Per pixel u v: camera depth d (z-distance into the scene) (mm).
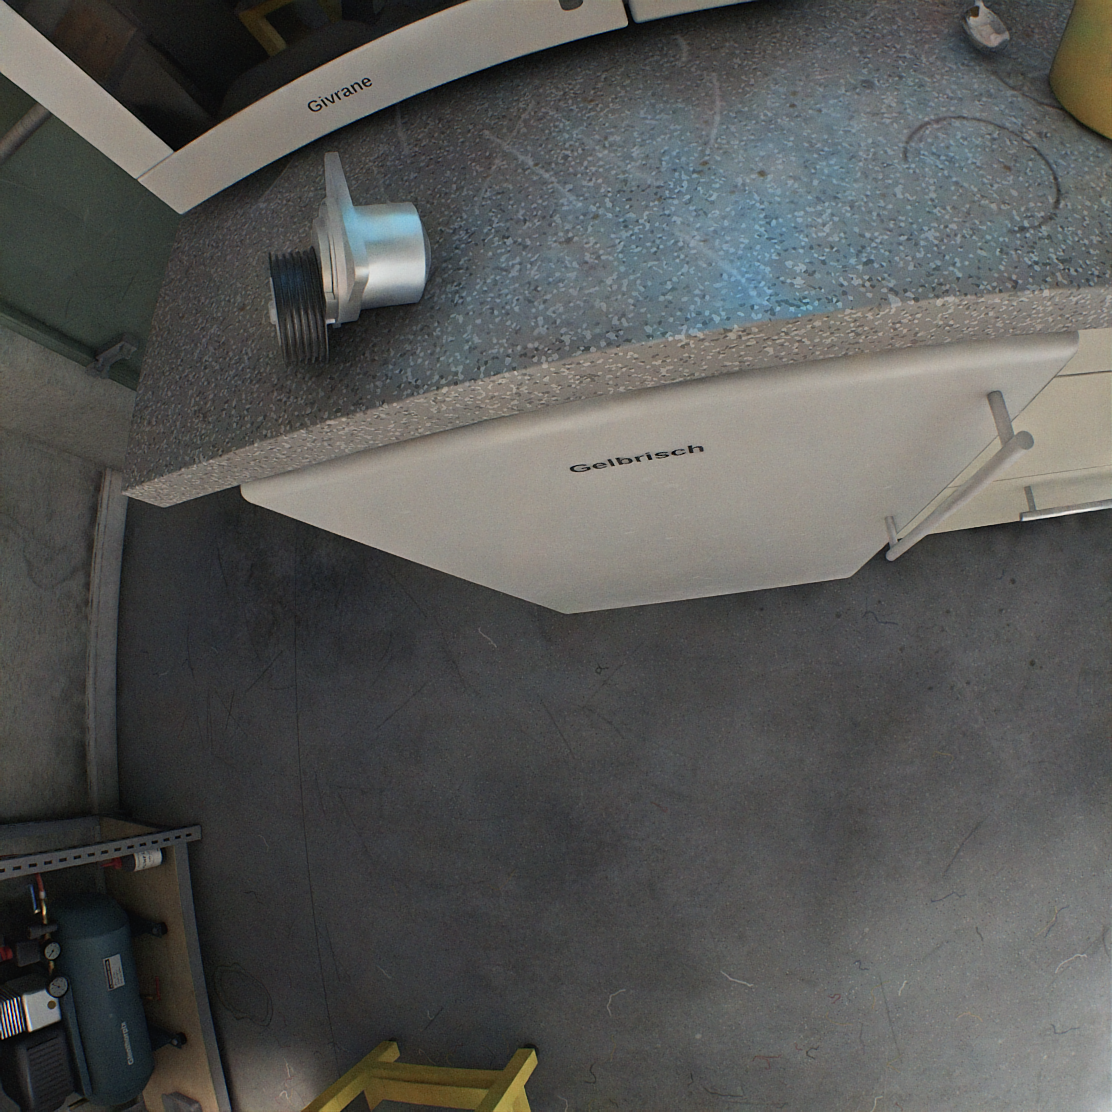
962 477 584
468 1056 1042
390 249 237
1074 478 609
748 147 248
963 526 837
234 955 1250
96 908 1055
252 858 1284
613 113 275
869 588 1024
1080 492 679
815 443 369
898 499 515
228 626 1432
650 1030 962
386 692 1259
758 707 1042
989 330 229
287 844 1261
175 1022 1156
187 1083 1112
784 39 257
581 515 493
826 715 1004
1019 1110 709
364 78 286
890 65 236
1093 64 169
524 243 271
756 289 233
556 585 810
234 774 1343
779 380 291
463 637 1231
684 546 639
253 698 1365
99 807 1387
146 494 339
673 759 1066
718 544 643
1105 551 893
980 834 874
